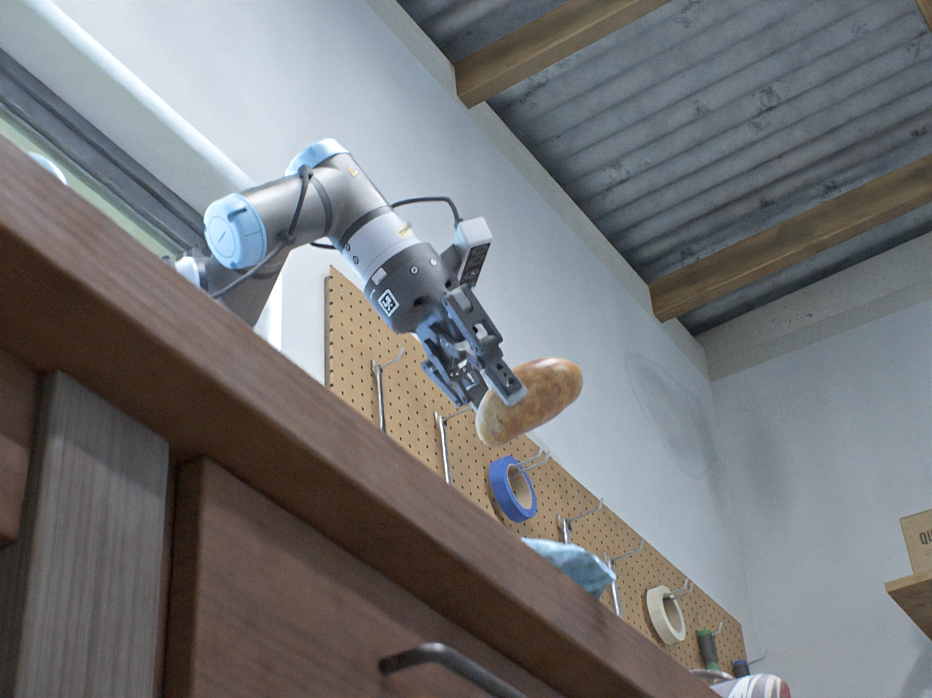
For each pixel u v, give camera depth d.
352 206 1.382
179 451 0.787
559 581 1.001
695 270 3.832
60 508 0.689
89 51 2.109
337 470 0.811
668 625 2.972
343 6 2.867
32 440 0.706
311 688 0.788
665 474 3.473
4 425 0.692
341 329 2.351
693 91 3.461
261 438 0.782
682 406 3.767
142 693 0.691
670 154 3.607
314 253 2.413
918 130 3.629
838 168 3.703
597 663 1.014
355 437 0.838
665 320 3.861
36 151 2.256
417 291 1.347
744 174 3.705
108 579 0.699
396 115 2.895
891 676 3.391
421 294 1.346
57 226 0.678
